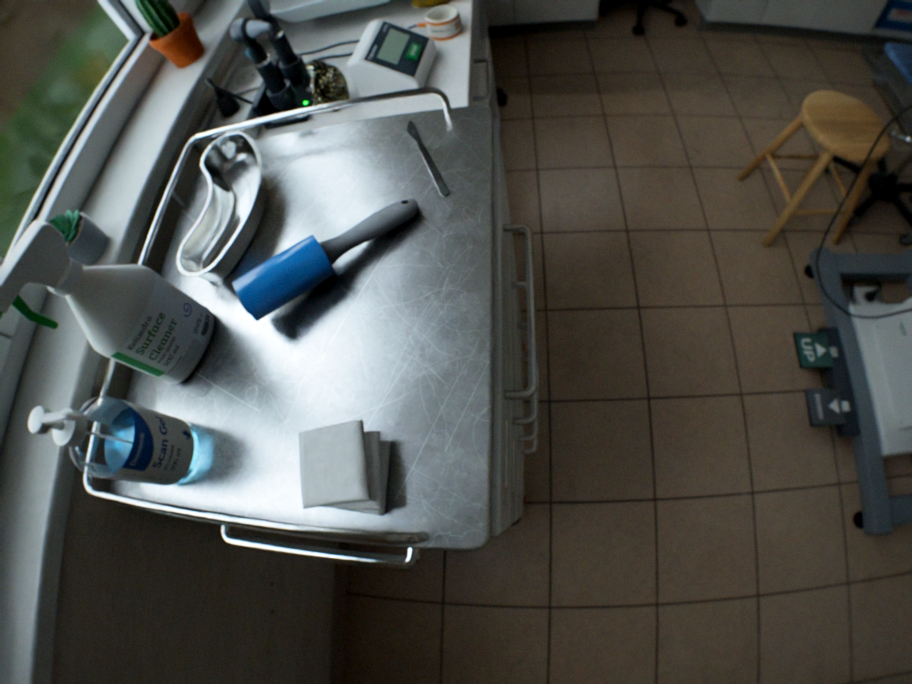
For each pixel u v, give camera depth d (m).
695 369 1.281
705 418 1.224
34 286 0.473
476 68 0.868
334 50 0.763
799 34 1.730
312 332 0.471
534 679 1.042
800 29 1.703
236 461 0.432
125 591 0.494
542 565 1.157
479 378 0.424
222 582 0.704
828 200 1.406
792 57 1.703
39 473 0.395
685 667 0.986
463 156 0.527
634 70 1.778
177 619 0.579
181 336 0.442
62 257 0.305
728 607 1.024
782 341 1.260
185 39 0.597
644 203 1.515
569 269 1.466
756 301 1.321
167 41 0.577
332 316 0.474
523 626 1.102
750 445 1.172
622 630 1.055
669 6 1.810
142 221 0.533
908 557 0.953
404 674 1.094
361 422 0.381
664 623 1.042
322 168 0.560
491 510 0.390
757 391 1.222
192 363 0.469
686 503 1.150
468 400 0.418
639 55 1.814
